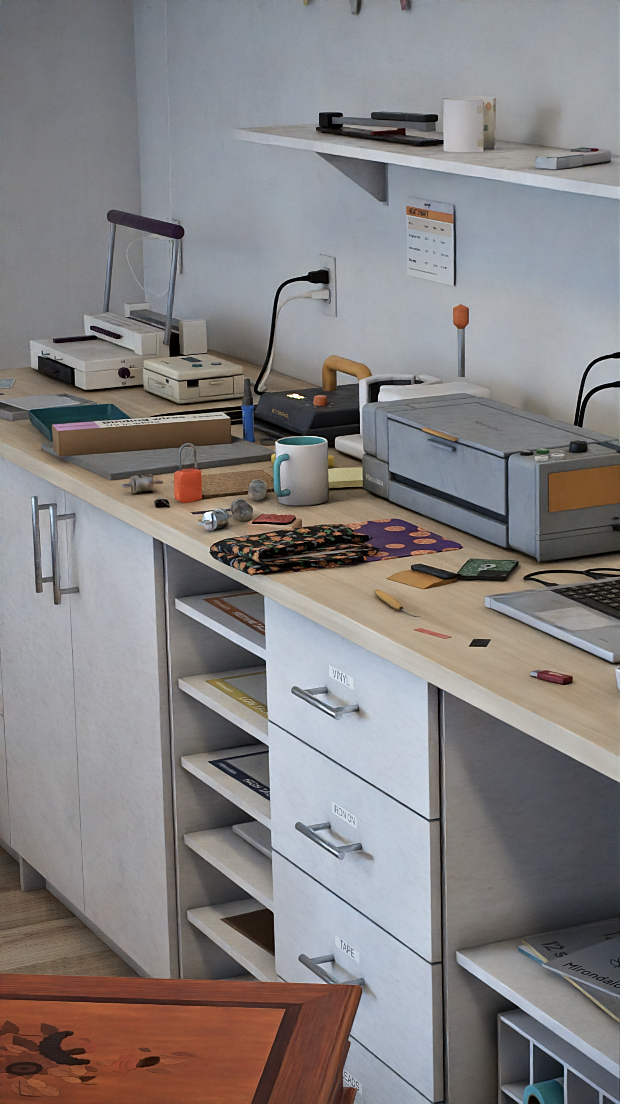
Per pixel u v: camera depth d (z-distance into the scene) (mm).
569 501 3671
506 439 3815
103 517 4285
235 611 4030
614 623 3306
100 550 4318
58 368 5220
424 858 3352
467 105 4157
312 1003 2742
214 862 4106
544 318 4323
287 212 5187
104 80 5797
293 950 3782
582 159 3890
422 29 4584
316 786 3635
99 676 4398
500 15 4332
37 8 5698
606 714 2986
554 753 3376
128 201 5879
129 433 4469
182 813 4205
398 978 3468
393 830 3426
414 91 4639
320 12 4943
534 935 3414
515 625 3368
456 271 4579
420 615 3428
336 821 3588
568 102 4170
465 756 3319
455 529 3902
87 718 4481
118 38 5791
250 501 4124
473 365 4565
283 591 3603
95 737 4455
